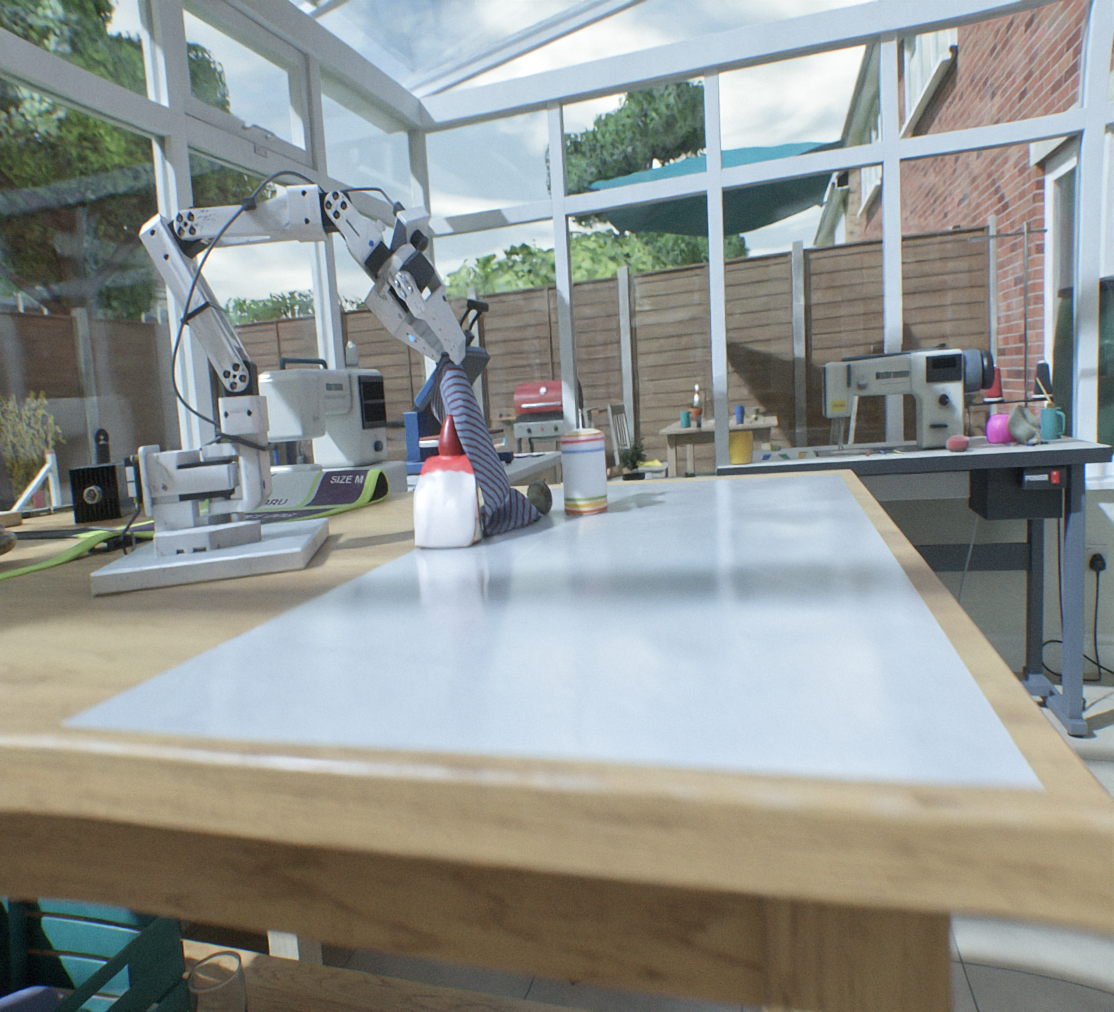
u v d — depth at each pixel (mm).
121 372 7464
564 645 388
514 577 544
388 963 1650
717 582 484
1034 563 2657
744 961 313
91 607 572
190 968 1264
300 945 1418
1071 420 3408
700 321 7157
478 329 7798
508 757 276
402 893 360
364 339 8222
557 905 336
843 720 281
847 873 232
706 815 244
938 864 224
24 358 6485
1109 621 2760
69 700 375
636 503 838
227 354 672
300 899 378
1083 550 2285
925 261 6551
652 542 623
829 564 506
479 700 328
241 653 426
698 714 296
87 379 7033
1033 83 5353
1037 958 1504
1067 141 4860
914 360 2497
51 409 6711
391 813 279
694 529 662
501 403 7837
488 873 345
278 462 4448
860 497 755
